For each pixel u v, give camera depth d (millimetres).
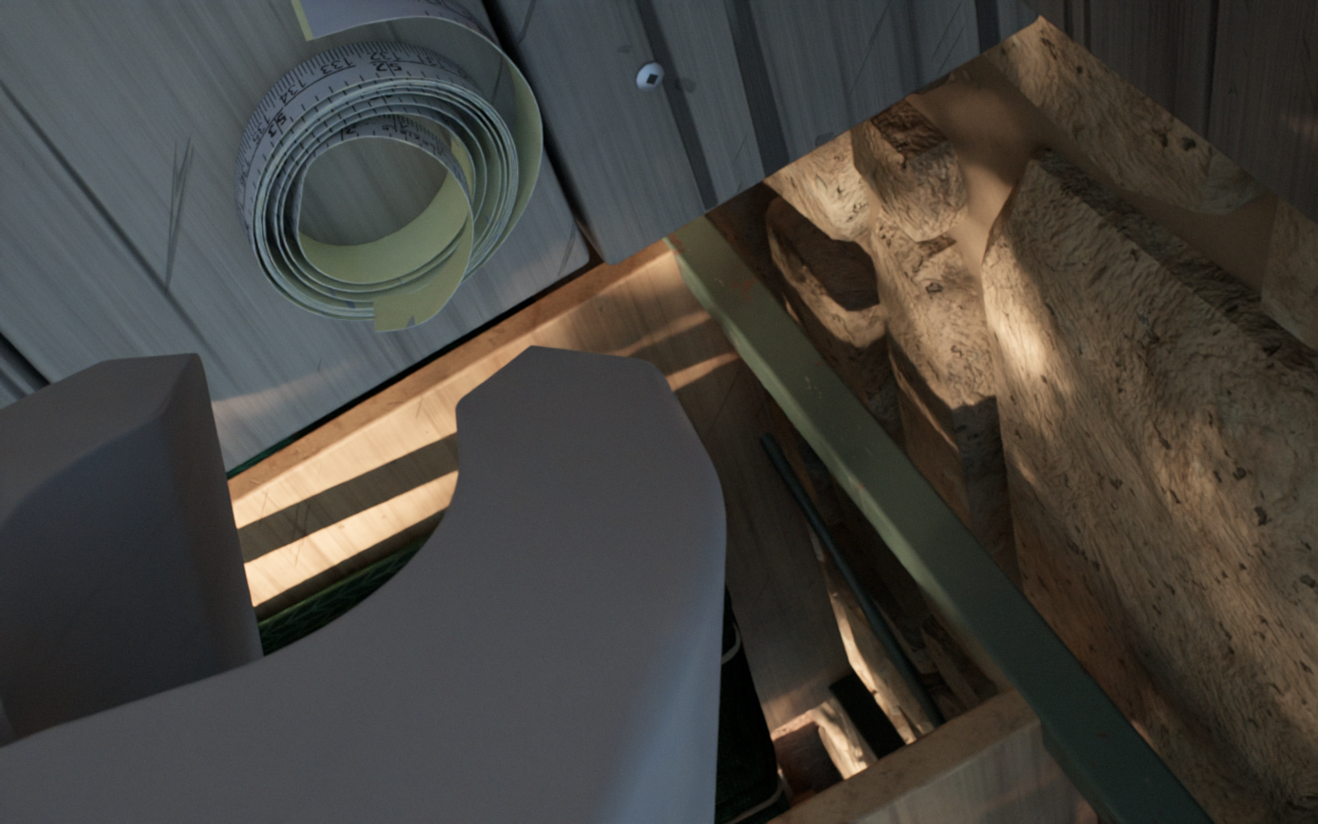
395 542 914
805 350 746
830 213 737
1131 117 404
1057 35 421
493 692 101
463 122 286
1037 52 438
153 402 151
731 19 307
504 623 107
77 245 287
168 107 273
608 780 93
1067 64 424
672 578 111
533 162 300
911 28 328
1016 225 524
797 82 326
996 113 532
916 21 327
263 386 332
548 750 96
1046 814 681
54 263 288
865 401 870
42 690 132
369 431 834
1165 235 459
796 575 1127
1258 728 549
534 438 136
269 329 320
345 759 96
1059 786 661
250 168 279
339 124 274
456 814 91
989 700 612
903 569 1046
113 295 298
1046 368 566
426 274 312
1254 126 250
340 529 885
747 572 1097
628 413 144
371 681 102
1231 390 433
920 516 669
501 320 1034
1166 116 390
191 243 296
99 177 278
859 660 1511
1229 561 494
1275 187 254
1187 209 442
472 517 120
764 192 913
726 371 917
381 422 832
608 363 160
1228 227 426
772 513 1052
